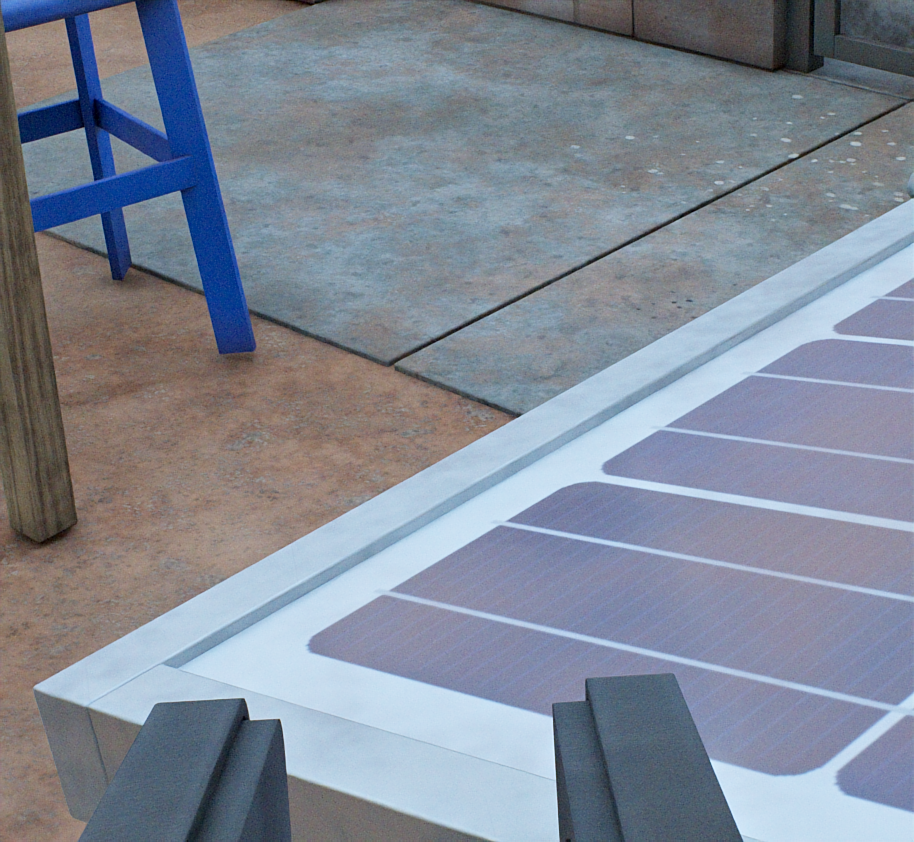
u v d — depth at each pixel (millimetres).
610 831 102
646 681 125
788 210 2710
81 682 508
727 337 643
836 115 2991
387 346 2434
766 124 2974
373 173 2892
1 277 1973
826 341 633
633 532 533
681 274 2560
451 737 453
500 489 577
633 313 2474
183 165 2329
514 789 420
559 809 126
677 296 2508
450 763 435
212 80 3256
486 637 494
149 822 103
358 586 536
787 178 2801
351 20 3474
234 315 2413
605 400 614
